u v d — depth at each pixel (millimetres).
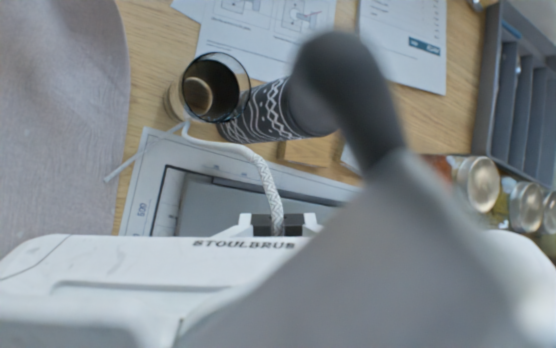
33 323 105
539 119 956
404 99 794
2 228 502
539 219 730
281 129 490
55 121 521
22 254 148
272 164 674
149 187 592
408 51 786
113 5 517
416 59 795
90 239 169
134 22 577
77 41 539
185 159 614
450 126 852
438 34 825
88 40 548
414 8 795
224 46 635
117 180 567
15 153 509
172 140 605
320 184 713
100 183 560
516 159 920
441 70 827
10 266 136
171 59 603
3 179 503
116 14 525
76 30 538
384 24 760
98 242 167
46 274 142
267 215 219
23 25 451
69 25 529
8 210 506
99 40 553
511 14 917
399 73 776
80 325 105
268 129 512
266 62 666
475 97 890
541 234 881
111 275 144
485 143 845
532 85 990
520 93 944
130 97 578
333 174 725
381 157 51
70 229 543
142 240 170
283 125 480
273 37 670
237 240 171
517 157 919
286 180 685
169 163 604
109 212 566
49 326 105
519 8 1019
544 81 961
